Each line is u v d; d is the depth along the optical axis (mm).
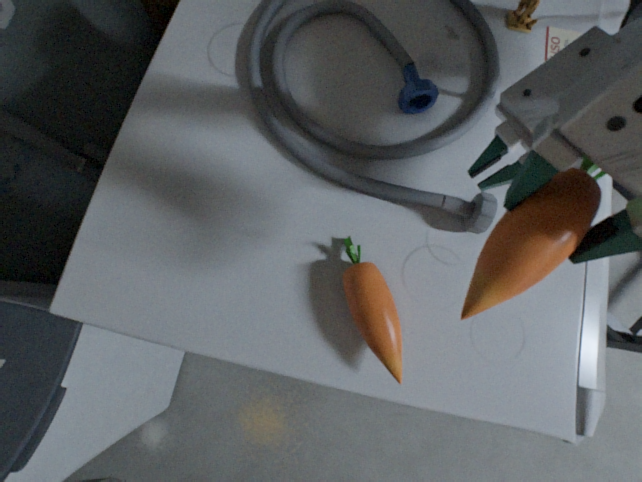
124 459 1044
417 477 1056
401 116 399
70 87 945
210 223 362
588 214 182
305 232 363
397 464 1064
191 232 359
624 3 451
